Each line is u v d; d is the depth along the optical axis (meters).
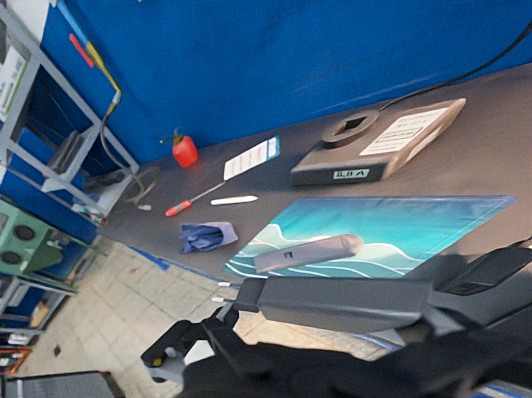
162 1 0.406
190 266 0.572
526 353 0.054
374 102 0.392
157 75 0.559
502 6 0.251
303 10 0.330
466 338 0.060
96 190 1.418
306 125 0.463
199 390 0.050
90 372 1.561
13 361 3.330
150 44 0.493
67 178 0.963
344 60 0.359
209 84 0.513
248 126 0.568
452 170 0.285
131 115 0.760
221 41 0.420
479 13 0.262
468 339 0.059
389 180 0.329
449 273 0.258
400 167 0.325
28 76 0.689
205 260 0.541
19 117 0.796
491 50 0.282
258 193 0.494
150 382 1.411
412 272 0.280
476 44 0.283
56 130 1.194
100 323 2.125
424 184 0.300
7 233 1.788
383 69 0.347
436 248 0.271
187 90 0.557
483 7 0.257
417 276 0.276
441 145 0.301
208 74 0.492
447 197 0.279
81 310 2.541
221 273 0.494
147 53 0.517
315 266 0.361
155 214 0.786
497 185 0.255
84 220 2.552
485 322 0.230
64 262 2.867
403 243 0.294
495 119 0.273
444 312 0.078
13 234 1.809
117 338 1.837
